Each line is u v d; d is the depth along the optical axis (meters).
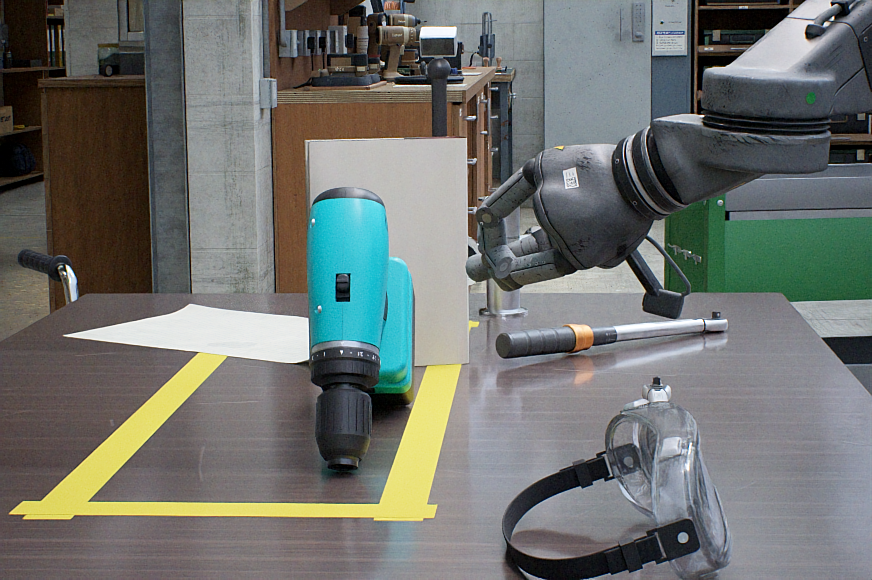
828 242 3.473
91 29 10.527
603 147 1.180
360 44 6.887
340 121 5.360
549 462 1.287
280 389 1.563
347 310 1.267
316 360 1.266
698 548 0.971
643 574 1.019
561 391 1.541
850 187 3.463
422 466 1.278
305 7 6.041
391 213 1.639
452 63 7.515
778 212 3.456
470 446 1.339
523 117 10.701
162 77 5.121
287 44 5.395
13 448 1.350
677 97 10.154
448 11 10.636
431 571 1.029
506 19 10.623
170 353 1.747
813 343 1.762
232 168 5.097
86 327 1.910
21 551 1.079
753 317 1.926
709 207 3.430
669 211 1.167
